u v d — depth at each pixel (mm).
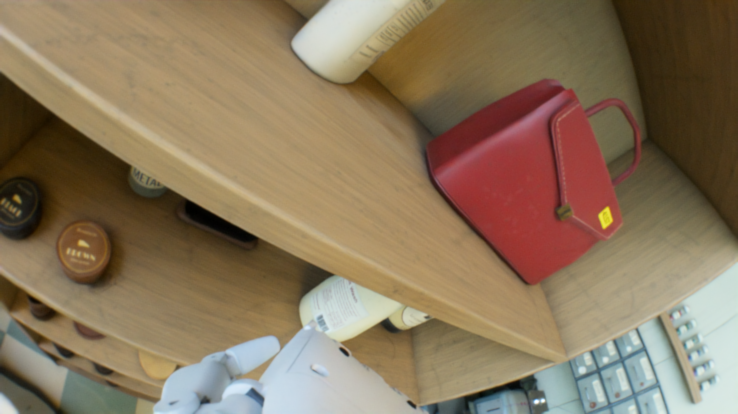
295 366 79
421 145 326
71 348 286
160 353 244
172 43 97
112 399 625
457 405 838
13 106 111
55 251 181
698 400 512
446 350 550
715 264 273
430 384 533
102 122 65
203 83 105
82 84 54
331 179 149
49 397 410
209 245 370
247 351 120
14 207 131
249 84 133
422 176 267
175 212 346
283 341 387
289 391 67
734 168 207
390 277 148
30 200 152
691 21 149
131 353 386
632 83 352
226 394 70
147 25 86
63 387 480
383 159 217
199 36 116
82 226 206
